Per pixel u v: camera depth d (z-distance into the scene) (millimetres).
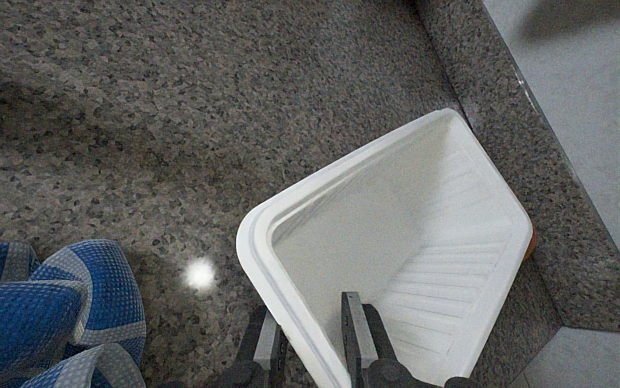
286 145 199
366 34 305
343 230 196
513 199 176
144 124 156
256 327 91
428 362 116
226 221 159
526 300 276
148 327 125
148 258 135
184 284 138
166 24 186
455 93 361
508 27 312
